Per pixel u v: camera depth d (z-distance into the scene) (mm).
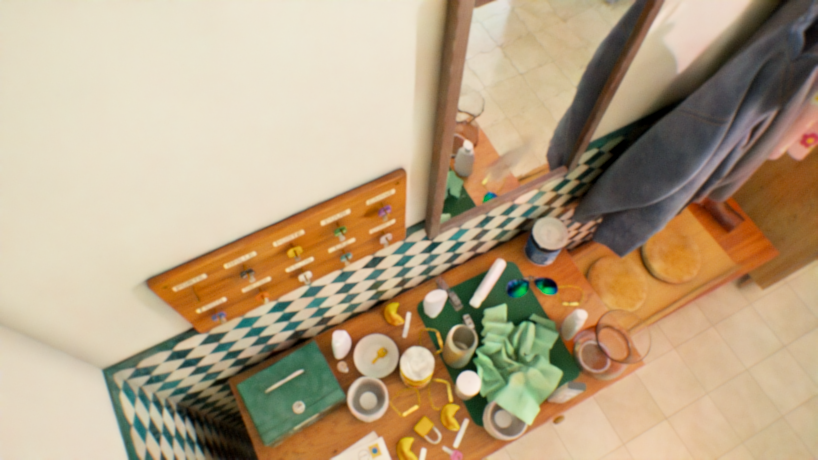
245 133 661
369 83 694
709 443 2122
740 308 2348
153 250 770
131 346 980
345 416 1335
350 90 687
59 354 870
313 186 830
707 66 1177
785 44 844
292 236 887
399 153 869
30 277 692
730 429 2144
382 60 669
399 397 1354
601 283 1849
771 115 1101
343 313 1382
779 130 1188
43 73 476
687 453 2106
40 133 525
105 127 555
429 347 1406
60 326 817
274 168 746
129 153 599
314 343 1322
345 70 653
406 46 669
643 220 1292
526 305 1453
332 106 696
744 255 1958
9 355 733
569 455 2099
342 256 1010
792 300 2365
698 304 2353
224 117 622
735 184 1458
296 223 861
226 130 641
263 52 572
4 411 668
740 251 1965
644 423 2150
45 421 745
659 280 1899
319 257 1001
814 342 2290
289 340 1357
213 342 1141
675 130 1076
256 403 1263
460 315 1440
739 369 2241
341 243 996
